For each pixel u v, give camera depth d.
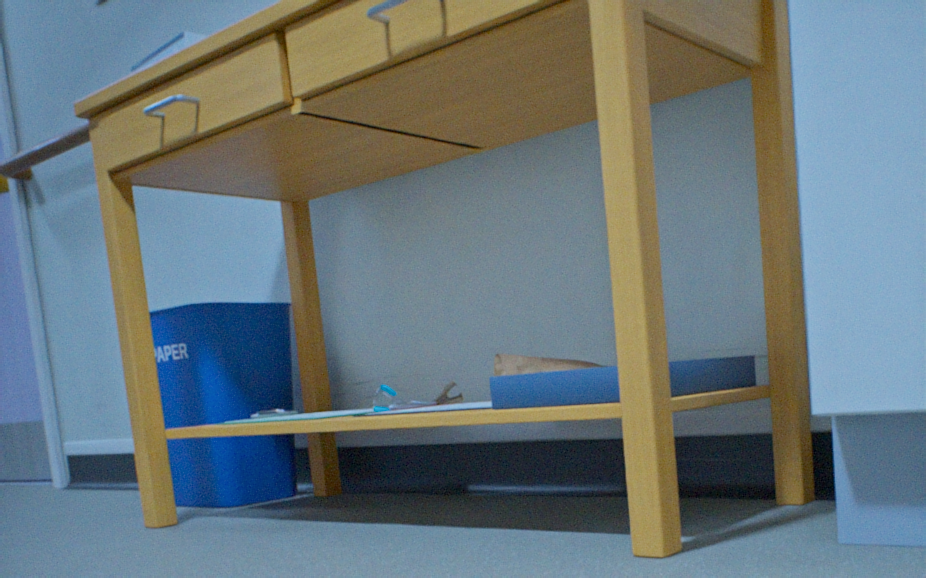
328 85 1.300
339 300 2.058
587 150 1.625
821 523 1.234
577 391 1.185
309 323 2.008
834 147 0.970
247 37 1.369
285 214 1.990
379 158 1.675
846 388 0.999
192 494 2.045
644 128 1.053
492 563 1.147
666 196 1.548
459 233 1.825
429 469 1.962
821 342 1.008
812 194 0.991
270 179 1.766
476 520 1.516
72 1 2.518
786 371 1.375
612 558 1.117
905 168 0.931
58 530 1.844
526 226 1.727
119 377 2.651
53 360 2.865
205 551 1.427
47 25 2.610
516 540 1.297
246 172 1.696
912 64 0.914
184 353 1.957
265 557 1.328
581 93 1.386
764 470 1.509
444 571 1.123
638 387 1.074
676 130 1.520
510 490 1.821
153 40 2.327
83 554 1.500
